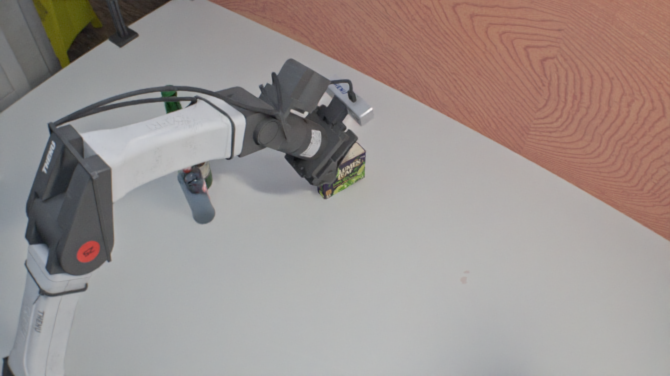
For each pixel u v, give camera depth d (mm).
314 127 724
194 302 760
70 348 702
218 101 587
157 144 498
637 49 652
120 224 850
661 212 792
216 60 1132
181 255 813
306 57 1132
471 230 841
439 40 897
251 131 594
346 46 1073
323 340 723
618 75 700
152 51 1164
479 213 862
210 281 783
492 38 818
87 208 436
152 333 725
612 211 860
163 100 557
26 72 1859
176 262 804
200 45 1171
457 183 904
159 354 704
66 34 2531
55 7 2387
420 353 708
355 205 875
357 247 823
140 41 1193
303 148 710
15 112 1044
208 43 1176
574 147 845
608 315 733
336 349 714
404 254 814
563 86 783
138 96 1061
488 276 785
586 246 815
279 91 613
